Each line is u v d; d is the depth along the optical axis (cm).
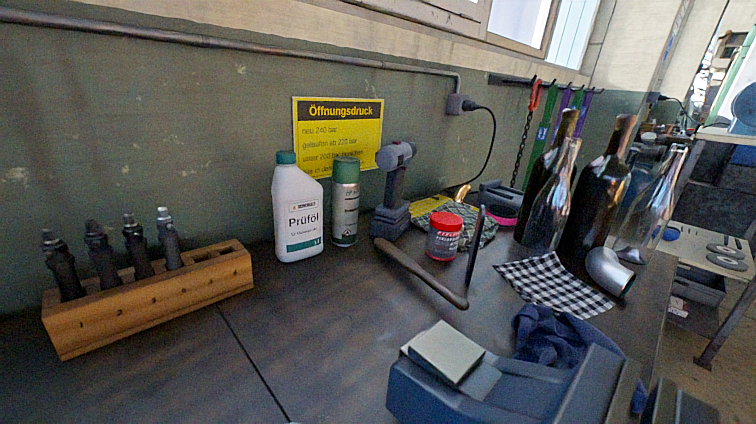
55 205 48.9
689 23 444.5
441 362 30.4
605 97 218.0
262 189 72.8
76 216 51.1
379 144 94.3
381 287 60.1
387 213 76.3
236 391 38.4
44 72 43.5
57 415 34.3
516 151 171.7
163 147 56.3
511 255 75.7
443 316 53.8
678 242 177.4
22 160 44.9
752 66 258.4
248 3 58.0
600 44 213.6
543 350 46.8
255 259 65.8
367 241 76.9
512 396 27.0
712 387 148.1
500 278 66.0
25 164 45.2
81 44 45.1
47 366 39.6
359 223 86.3
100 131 49.7
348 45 75.8
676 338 177.5
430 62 98.5
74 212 50.8
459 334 34.0
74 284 40.5
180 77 54.6
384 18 90.1
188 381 39.1
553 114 193.0
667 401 22.1
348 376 41.5
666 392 22.8
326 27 70.3
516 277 66.0
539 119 179.5
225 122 62.2
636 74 203.6
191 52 54.5
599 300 60.6
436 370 29.9
